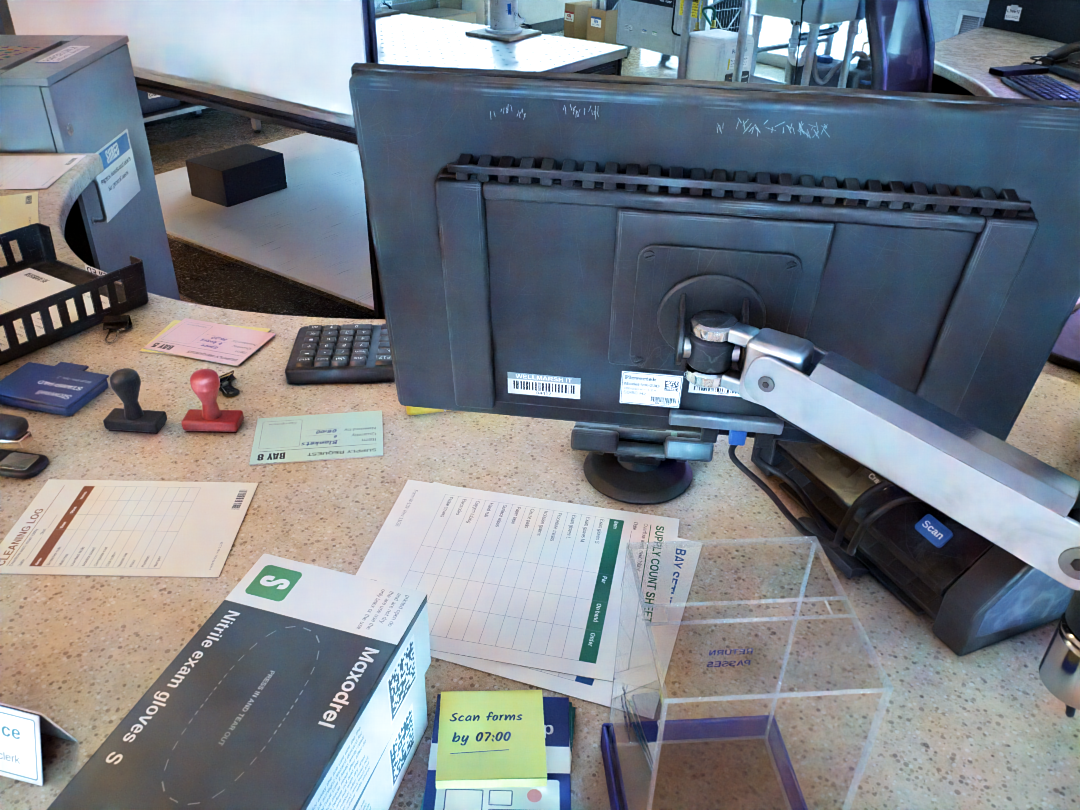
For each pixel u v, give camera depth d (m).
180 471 0.931
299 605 0.584
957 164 0.588
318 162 3.551
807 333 0.675
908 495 0.592
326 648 0.554
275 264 2.693
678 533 0.864
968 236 0.608
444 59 2.684
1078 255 0.622
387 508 0.887
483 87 0.599
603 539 0.850
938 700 0.699
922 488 0.567
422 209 0.671
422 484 0.917
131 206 2.266
